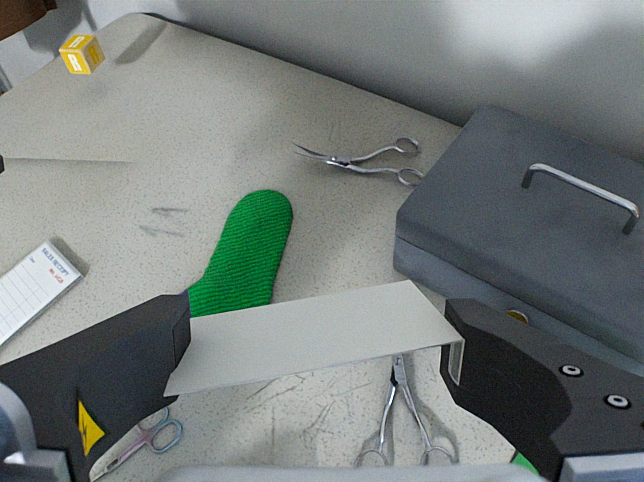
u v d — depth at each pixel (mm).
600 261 358
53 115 666
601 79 454
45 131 646
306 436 384
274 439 384
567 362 106
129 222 533
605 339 345
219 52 719
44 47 1283
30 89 715
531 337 120
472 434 374
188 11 782
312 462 372
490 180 414
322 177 548
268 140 592
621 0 390
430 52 561
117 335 117
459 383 134
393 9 548
